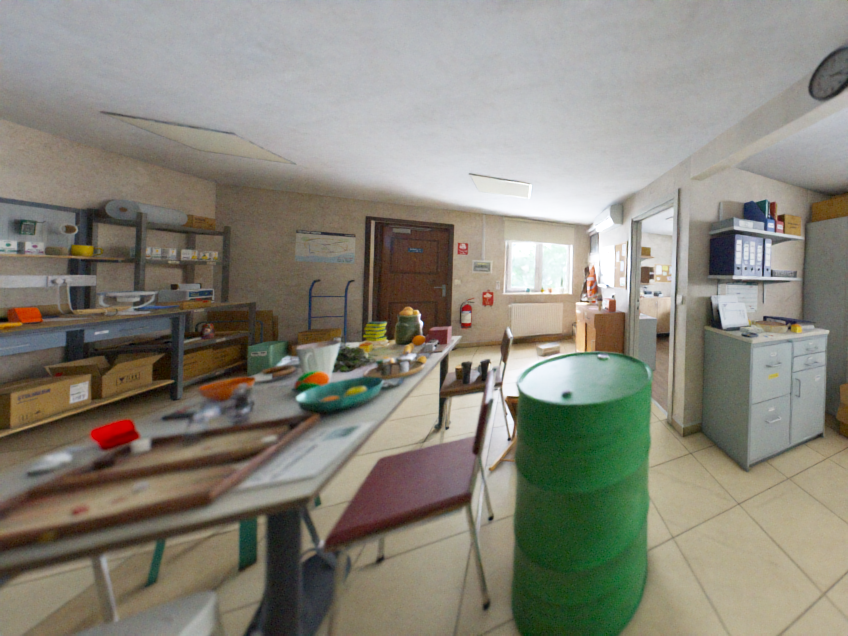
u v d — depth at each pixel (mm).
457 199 3554
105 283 2273
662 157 2134
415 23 1026
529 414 895
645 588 1043
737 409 1786
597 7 949
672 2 924
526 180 2752
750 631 922
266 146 2114
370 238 3734
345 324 3489
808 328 2126
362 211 3700
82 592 945
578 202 3538
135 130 1896
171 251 2526
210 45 1143
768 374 1779
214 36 1097
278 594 651
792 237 2196
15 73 1326
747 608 988
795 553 1195
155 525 536
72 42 1132
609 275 3858
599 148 2013
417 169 2528
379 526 815
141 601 930
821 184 2622
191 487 624
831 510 1428
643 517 1024
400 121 1713
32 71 1311
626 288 3249
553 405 845
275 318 3291
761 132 1459
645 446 1024
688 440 2013
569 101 1473
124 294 2067
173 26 1052
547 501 855
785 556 1181
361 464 1650
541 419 865
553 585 848
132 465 683
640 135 1810
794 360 1909
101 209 2237
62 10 985
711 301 2186
